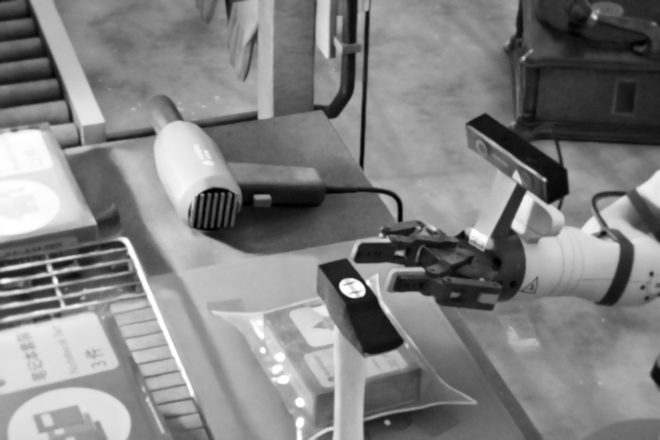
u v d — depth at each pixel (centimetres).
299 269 180.9
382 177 332.8
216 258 183.1
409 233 155.6
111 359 154.1
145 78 364.6
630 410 274.0
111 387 150.7
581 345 288.3
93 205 191.4
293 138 205.2
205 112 352.8
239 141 204.3
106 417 147.2
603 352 286.8
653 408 274.6
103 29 383.7
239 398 162.4
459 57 376.7
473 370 167.0
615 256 160.6
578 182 333.1
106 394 149.9
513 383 279.1
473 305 147.9
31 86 212.9
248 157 201.2
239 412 160.6
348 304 123.8
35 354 154.5
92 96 208.9
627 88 341.3
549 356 285.5
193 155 186.7
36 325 158.2
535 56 338.3
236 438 157.4
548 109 345.4
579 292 160.8
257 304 175.4
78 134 206.4
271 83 210.6
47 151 191.6
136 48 376.3
